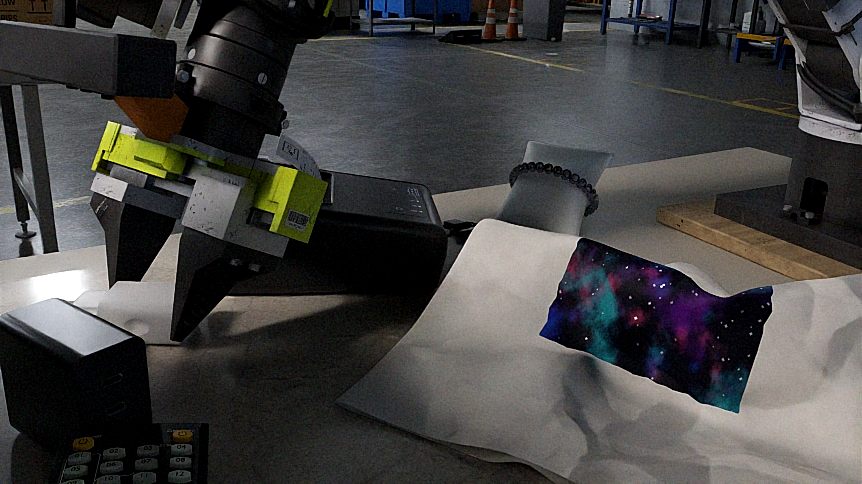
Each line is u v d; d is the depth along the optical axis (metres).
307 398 0.403
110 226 0.478
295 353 0.446
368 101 5.746
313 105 5.547
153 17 0.437
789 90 6.801
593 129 5.120
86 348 0.324
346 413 0.392
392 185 0.580
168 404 0.394
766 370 0.380
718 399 0.388
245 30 0.442
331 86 6.266
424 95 6.036
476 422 0.374
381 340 0.464
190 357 0.438
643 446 0.371
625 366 0.413
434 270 0.518
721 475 0.344
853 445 0.369
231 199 0.409
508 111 5.573
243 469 0.348
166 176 0.468
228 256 0.410
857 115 0.562
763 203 0.647
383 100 5.799
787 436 0.378
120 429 0.324
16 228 3.118
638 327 0.406
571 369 0.404
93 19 0.440
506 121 5.262
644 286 0.405
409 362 0.418
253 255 0.421
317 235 0.501
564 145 4.690
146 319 0.439
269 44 0.449
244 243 0.415
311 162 0.552
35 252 2.896
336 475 0.346
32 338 0.334
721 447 0.370
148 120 0.426
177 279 0.433
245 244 0.416
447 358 0.414
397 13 11.119
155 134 0.437
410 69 7.205
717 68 7.906
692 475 0.348
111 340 0.331
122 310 0.439
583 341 0.426
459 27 10.783
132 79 0.359
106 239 0.482
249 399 0.401
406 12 10.959
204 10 0.450
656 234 0.655
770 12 9.238
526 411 0.374
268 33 0.447
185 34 9.079
